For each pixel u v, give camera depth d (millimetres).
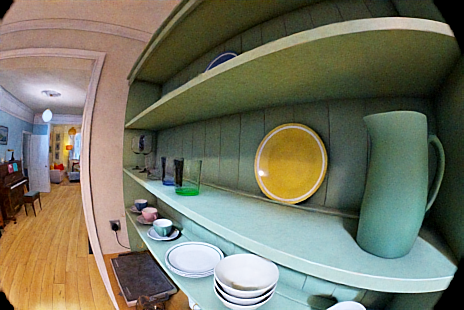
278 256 174
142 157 1032
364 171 270
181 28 510
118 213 1066
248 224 261
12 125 1667
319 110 351
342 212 283
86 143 888
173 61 774
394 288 59
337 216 266
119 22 844
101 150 984
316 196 354
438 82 77
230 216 297
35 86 1543
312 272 139
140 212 878
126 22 869
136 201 947
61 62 713
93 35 796
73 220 2490
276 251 177
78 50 732
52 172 4543
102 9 637
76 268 1249
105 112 986
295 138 395
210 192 481
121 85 1046
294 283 361
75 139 7227
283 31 407
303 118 384
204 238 677
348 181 298
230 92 357
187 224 782
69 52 683
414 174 92
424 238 88
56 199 3229
